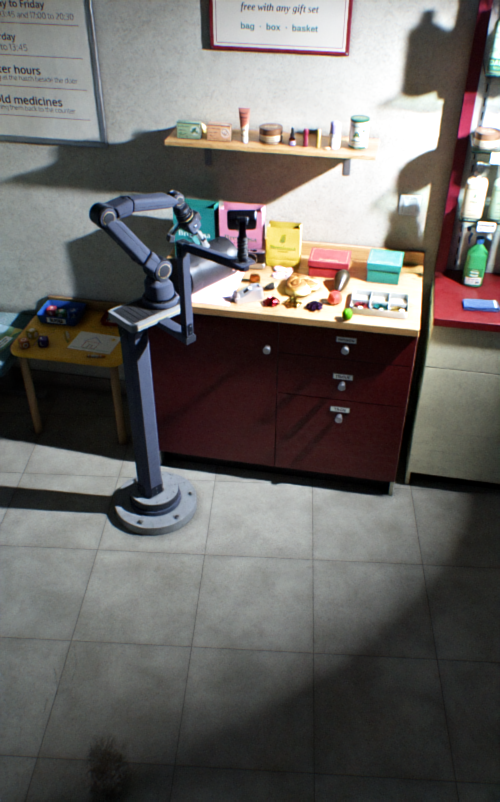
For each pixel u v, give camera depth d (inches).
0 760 97.69
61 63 120.69
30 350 136.99
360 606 116.98
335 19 109.10
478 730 101.12
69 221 138.04
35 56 120.83
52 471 140.91
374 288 122.91
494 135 107.17
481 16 103.76
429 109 114.52
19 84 124.08
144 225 135.57
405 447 146.62
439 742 99.79
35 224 139.80
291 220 129.55
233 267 93.90
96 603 117.27
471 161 116.96
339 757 98.15
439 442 130.51
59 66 121.04
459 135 113.64
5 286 149.56
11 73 123.24
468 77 108.64
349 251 126.91
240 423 131.75
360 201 125.19
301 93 116.73
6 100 126.14
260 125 116.21
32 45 119.88
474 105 110.74
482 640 112.21
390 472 131.81
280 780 95.78
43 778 95.88
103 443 147.27
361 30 109.85
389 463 130.64
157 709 103.35
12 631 113.18
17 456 144.19
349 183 123.73
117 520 131.14
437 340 118.62
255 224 92.05
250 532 129.03
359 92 115.00
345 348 116.97
